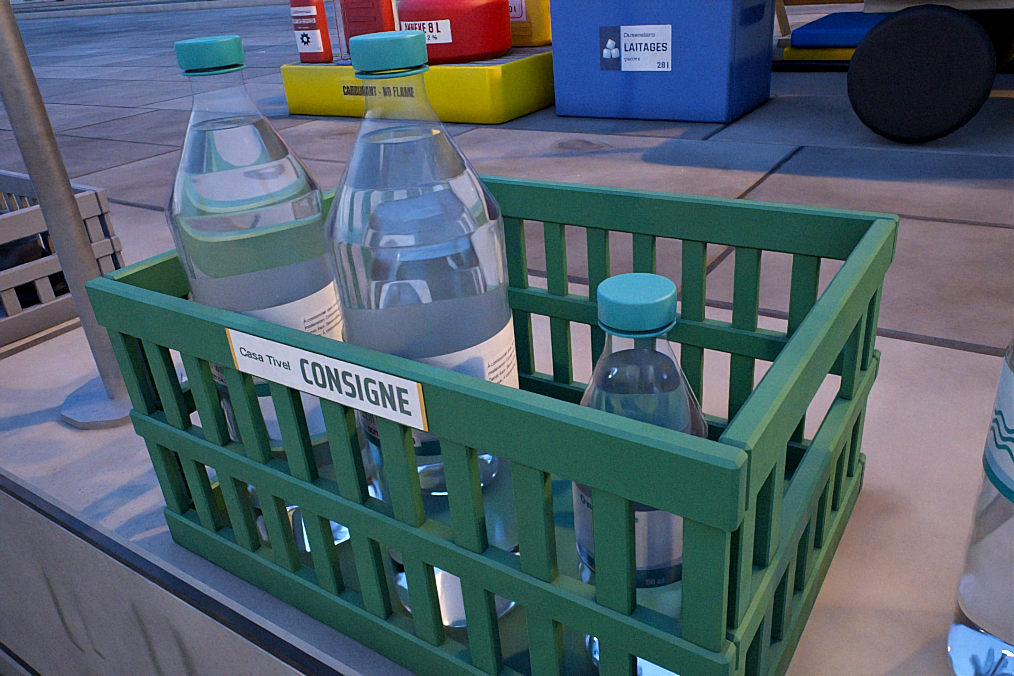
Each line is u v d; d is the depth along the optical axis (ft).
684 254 1.761
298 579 1.526
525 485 1.044
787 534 1.154
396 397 1.109
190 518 1.721
